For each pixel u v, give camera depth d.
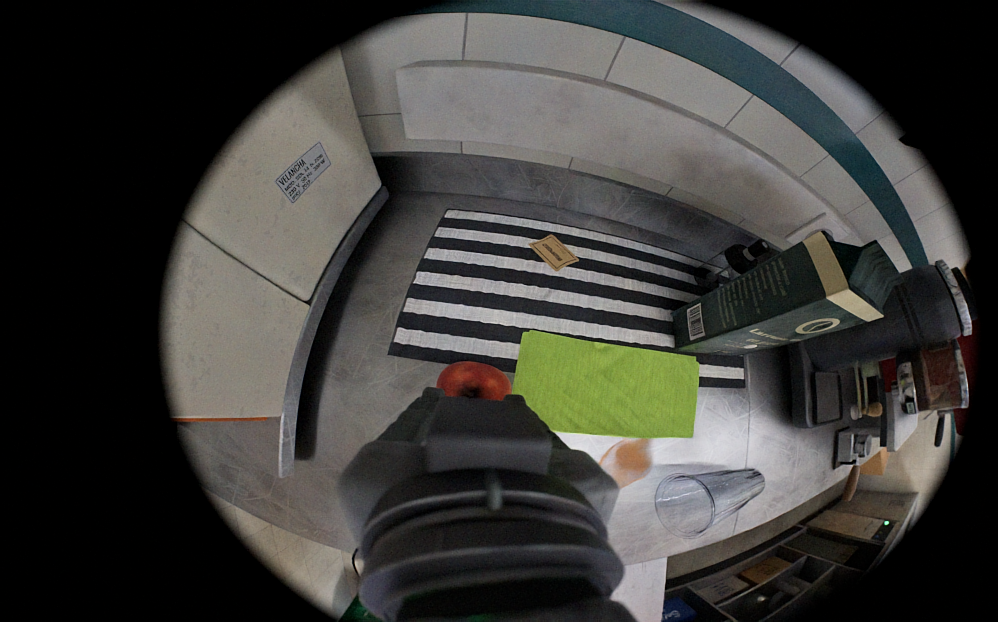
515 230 0.333
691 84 0.145
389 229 0.287
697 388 0.323
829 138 0.144
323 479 0.172
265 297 0.126
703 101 0.163
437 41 0.096
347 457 0.192
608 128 0.188
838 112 0.106
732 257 0.308
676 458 0.286
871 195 0.189
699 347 0.302
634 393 0.298
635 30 0.092
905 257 0.269
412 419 0.120
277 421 0.146
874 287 0.127
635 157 0.223
